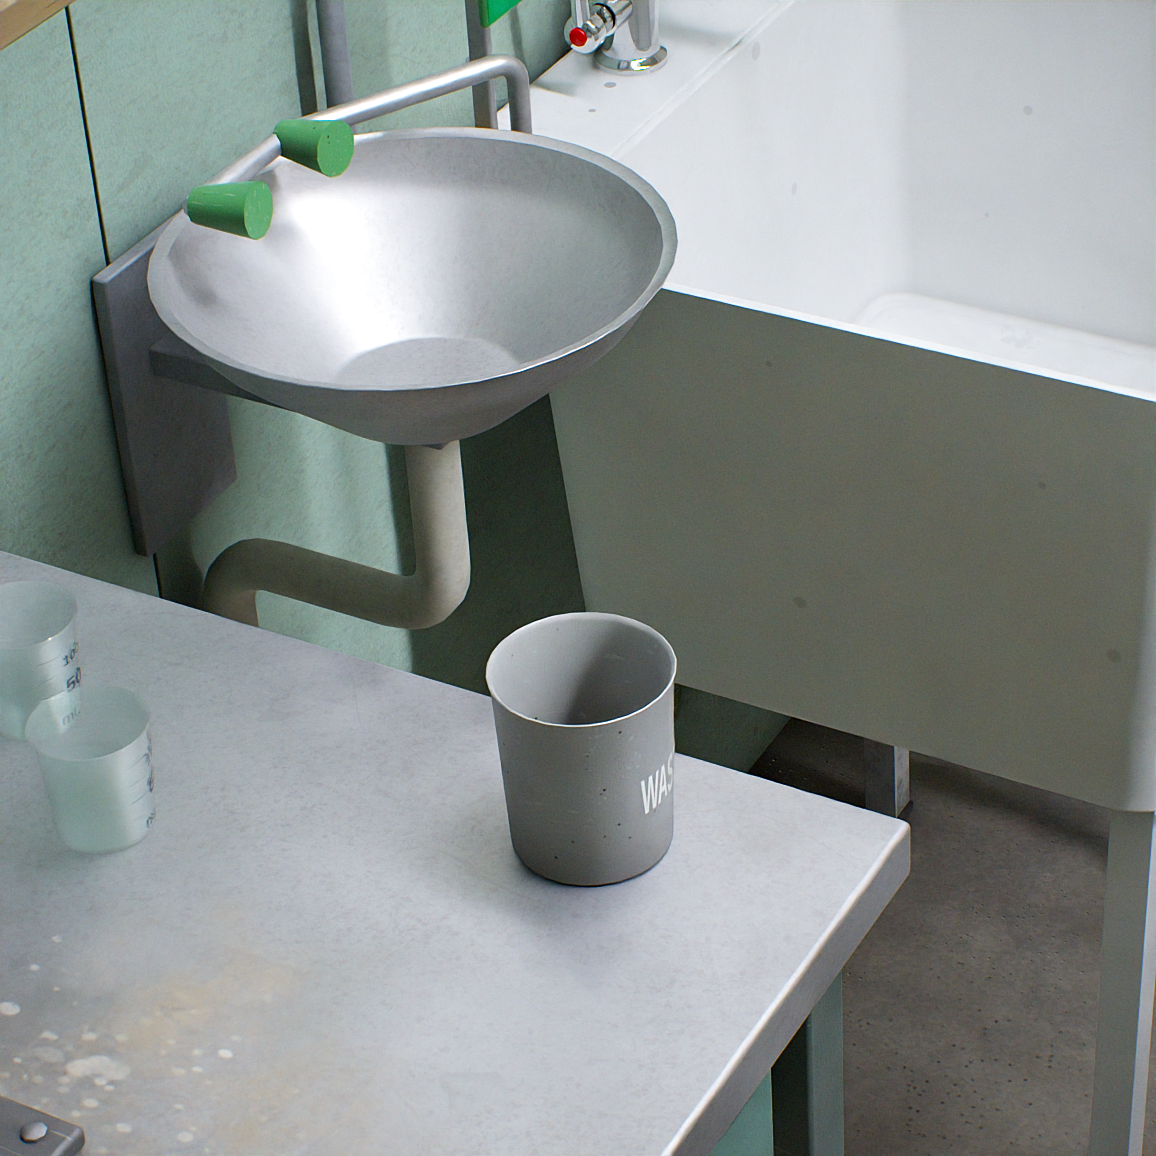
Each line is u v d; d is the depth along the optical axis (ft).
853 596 7.071
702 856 5.294
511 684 5.268
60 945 5.201
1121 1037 7.449
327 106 6.806
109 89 6.223
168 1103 4.891
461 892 5.253
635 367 6.993
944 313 8.650
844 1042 8.982
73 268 6.262
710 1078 4.871
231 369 5.828
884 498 6.857
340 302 6.389
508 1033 4.976
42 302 6.201
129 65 6.261
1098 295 8.425
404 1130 4.816
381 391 5.702
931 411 6.651
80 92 6.153
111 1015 5.058
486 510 8.023
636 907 5.200
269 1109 4.868
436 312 6.418
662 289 6.822
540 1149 4.769
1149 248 8.283
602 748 5.069
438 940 5.160
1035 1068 8.857
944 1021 9.028
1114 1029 7.448
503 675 5.236
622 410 7.088
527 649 5.270
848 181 8.408
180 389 6.620
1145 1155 8.568
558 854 5.213
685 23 7.851
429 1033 4.985
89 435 6.445
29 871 5.357
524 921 5.187
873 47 8.350
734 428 6.953
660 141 7.459
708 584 7.274
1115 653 6.790
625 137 7.383
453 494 6.342
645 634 5.239
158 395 6.555
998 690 7.021
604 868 5.221
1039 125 8.270
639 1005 5.011
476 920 5.195
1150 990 7.428
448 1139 4.796
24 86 5.989
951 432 6.658
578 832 5.172
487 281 6.411
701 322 6.822
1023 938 9.292
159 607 5.958
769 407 6.867
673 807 5.402
